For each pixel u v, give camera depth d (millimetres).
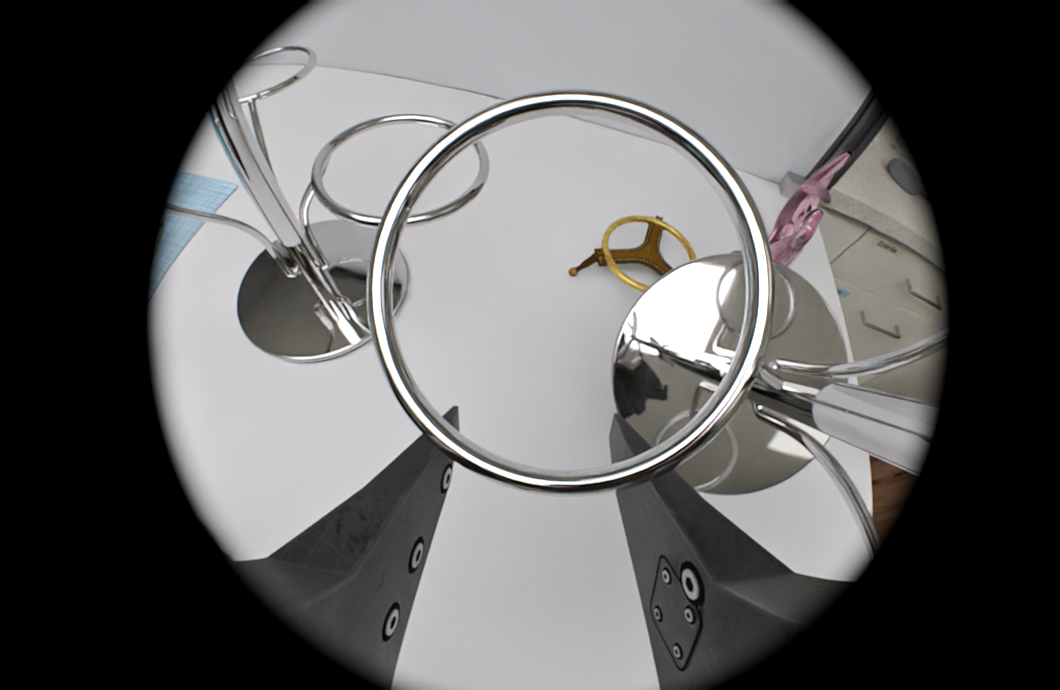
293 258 251
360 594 52
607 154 460
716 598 52
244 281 281
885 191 569
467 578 214
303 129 405
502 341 302
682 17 356
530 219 379
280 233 227
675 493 74
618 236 386
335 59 478
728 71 392
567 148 453
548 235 371
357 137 408
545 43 417
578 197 408
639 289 315
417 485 73
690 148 74
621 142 480
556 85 461
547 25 397
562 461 261
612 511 248
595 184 425
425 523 80
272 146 383
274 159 372
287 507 215
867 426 87
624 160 459
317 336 269
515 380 286
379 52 461
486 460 78
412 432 254
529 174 415
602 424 279
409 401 80
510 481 77
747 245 73
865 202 525
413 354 284
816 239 448
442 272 328
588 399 288
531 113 79
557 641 202
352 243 318
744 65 381
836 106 381
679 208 427
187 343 254
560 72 445
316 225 322
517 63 446
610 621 212
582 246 371
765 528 255
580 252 366
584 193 413
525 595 214
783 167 475
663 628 68
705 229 416
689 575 60
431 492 83
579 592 219
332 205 156
